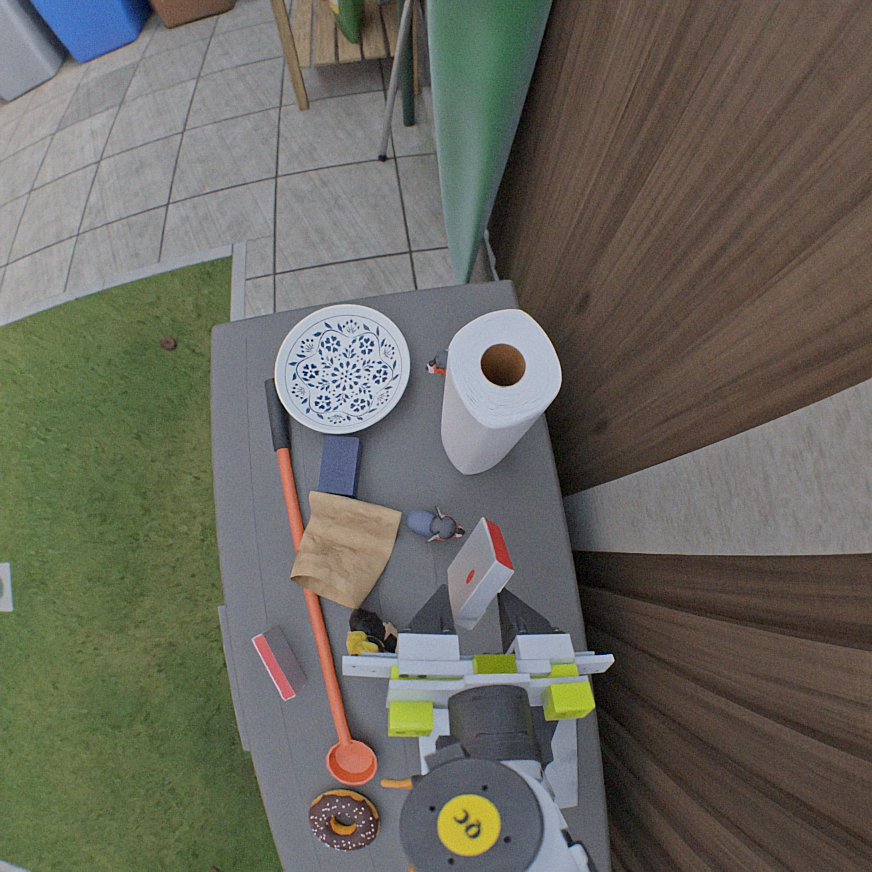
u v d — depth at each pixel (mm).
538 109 667
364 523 606
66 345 1305
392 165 1494
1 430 1225
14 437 1215
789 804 268
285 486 620
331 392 665
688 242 382
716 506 361
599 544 664
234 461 646
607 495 613
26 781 924
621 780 695
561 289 761
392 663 285
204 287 1359
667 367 466
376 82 1620
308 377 661
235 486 638
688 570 476
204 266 1377
